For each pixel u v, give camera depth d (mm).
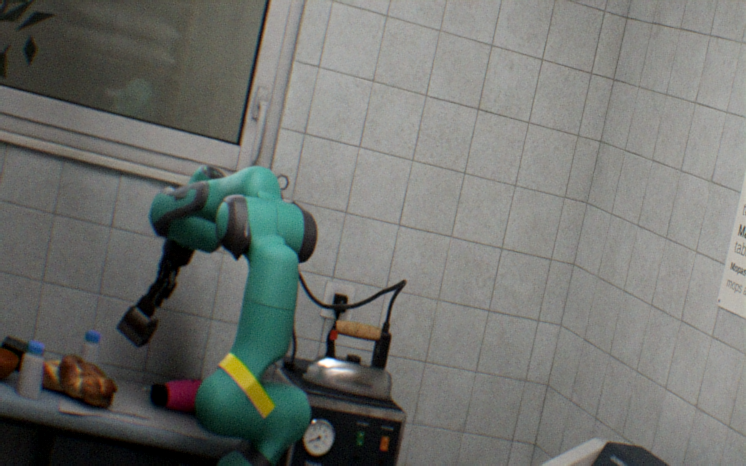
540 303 4517
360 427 3877
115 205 3954
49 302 3899
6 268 3840
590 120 4523
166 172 3989
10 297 3851
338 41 4173
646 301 4173
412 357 4363
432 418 4409
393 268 4311
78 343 3944
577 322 4471
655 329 4110
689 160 4115
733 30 4044
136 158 3985
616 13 4521
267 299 3217
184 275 4054
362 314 4285
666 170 4205
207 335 4099
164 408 3826
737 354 3772
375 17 4211
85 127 3909
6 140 3791
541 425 4546
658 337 4090
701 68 4144
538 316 4519
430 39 4286
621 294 4290
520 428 4533
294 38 4139
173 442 3648
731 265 3854
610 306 4329
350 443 3870
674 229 4118
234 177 3421
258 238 3269
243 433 3209
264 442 3243
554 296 4534
